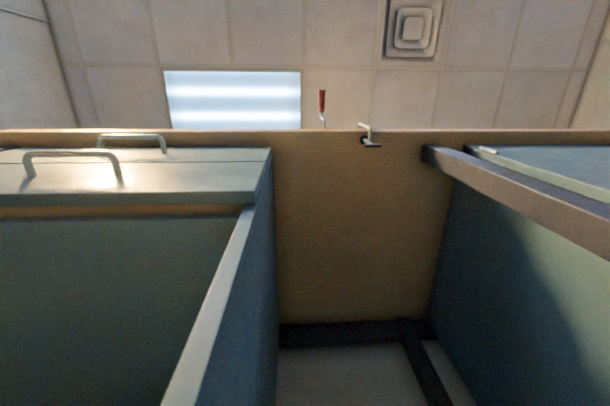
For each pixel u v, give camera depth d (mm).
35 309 354
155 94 2285
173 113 2352
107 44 2140
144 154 514
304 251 714
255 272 317
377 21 2183
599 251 267
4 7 1740
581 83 2446
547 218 322
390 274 756
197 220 322
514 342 488
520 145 624
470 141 634
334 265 735
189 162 465
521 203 358
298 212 674
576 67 2396
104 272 340
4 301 347
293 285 751
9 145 581
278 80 2305
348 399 649
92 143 589
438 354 761
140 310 364
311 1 2113
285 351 767
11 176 379
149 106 2313
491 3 2184
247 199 336
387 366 727
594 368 358
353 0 2125
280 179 641
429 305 794
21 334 367
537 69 2380
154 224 321
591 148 595
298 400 646
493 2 2182
